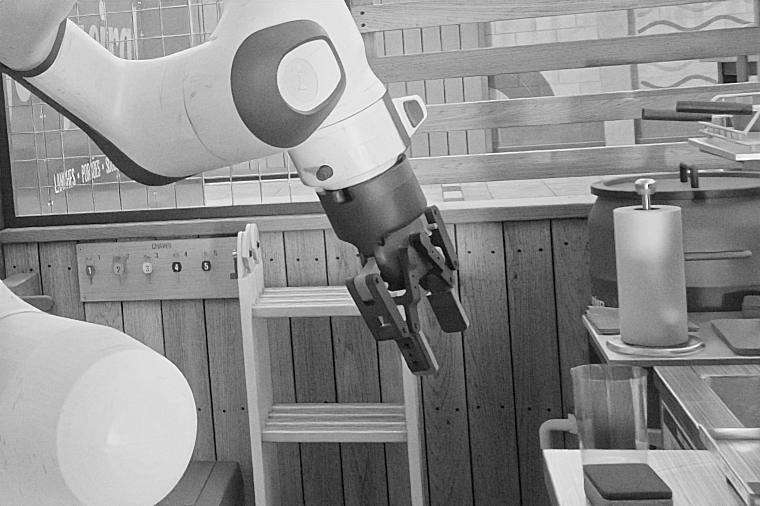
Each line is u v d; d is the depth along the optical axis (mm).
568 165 2882
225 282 3088
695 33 2784
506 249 2908
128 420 671
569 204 2844
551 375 2903
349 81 961
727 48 2768
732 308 2385
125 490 677
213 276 3095
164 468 685
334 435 2724
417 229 1031
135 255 3148
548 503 2929
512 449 2943
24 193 4002
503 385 2936
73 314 3224
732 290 2380
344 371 3038
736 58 3968
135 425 672
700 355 2041
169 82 936
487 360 2942
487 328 2936
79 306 3217
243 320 2744
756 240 2375
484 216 2898
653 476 1301
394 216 979
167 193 6171
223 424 3136
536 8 2873
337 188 993
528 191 11547
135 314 3177
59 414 673
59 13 811
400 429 2693
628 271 2094
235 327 3107
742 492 1181
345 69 958
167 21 6464
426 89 13950
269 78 884
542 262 2888
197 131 920
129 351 693
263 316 2746
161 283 3135
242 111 886
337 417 2850
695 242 2393
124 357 689
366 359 3020
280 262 3060
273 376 3088
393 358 3003
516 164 2914
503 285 2917
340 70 930
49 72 914
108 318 3197
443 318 1060
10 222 3282
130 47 5598
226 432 3136
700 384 1805
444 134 13936
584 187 11497
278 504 2965
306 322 3055
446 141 13937
